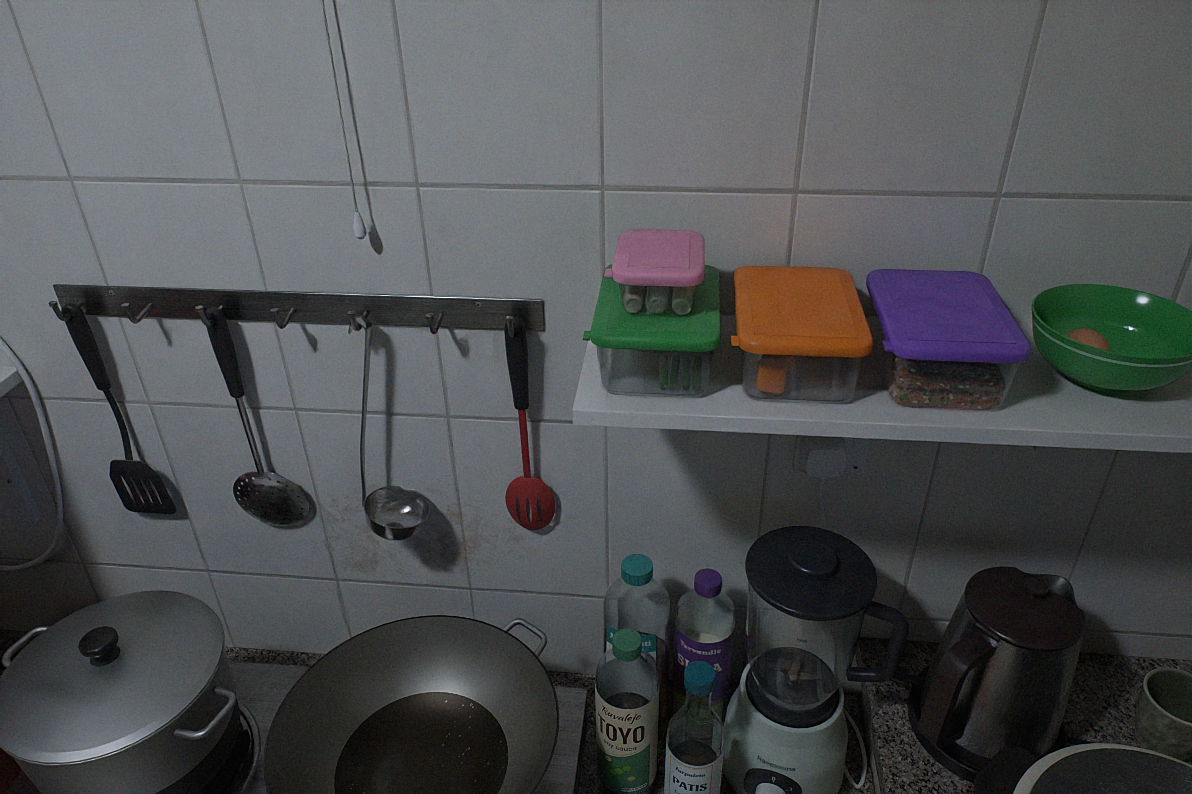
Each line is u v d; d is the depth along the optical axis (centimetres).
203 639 101.7
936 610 117.6
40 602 137.5
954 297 83.5
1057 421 77.9
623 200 91.5
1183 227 86.6
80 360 110.8
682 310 80.8
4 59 90.7
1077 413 78.9
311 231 97.5
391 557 123.6
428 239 96.4
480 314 100.3
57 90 91.9
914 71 81.7
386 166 92.4
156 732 92.1
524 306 99.1
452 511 117.6
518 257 96.4
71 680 95.5
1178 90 80.0
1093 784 80.8
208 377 110.0
